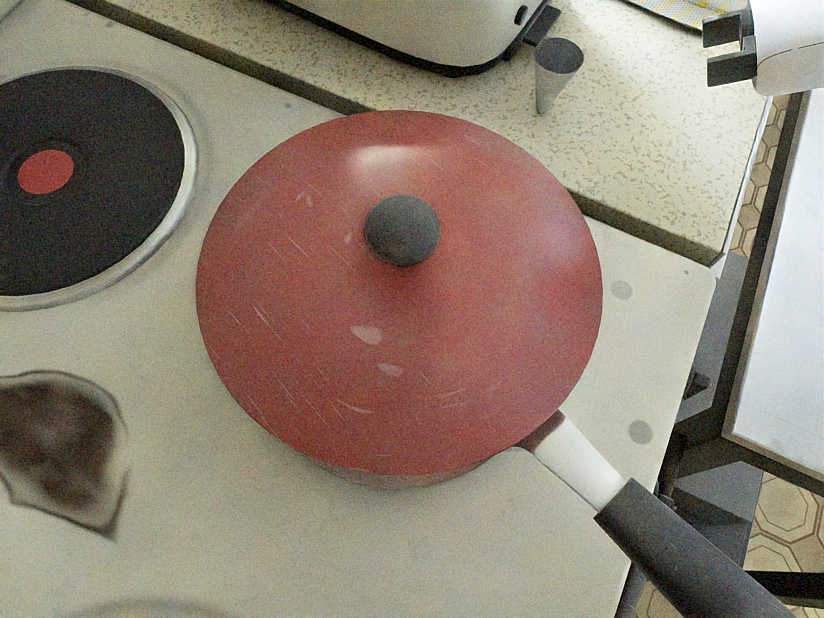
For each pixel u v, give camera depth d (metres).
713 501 0.859
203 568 0.284
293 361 0.218
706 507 0.883
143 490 0.298
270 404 0.217
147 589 0.280
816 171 0.512
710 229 0.371
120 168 0.370
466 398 0.215
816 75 0.305
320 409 0.214
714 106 0.414
